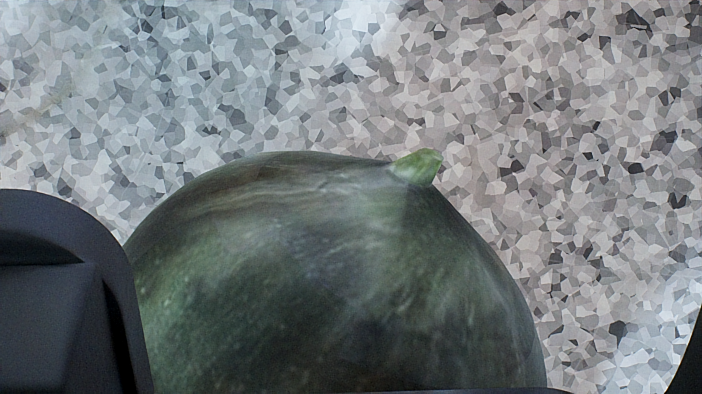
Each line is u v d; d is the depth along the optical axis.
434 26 0.273
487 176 0.274
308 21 0.274
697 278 0.274
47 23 0.277
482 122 0.274
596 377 0.276
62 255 0.062
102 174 0.278
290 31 0.274
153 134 0.277
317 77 0.275
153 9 0.275
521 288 0.276
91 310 0.061
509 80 0.273
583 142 0.273
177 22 0.275
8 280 0.061
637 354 0.275
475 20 0.272
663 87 0.271
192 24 0.275
